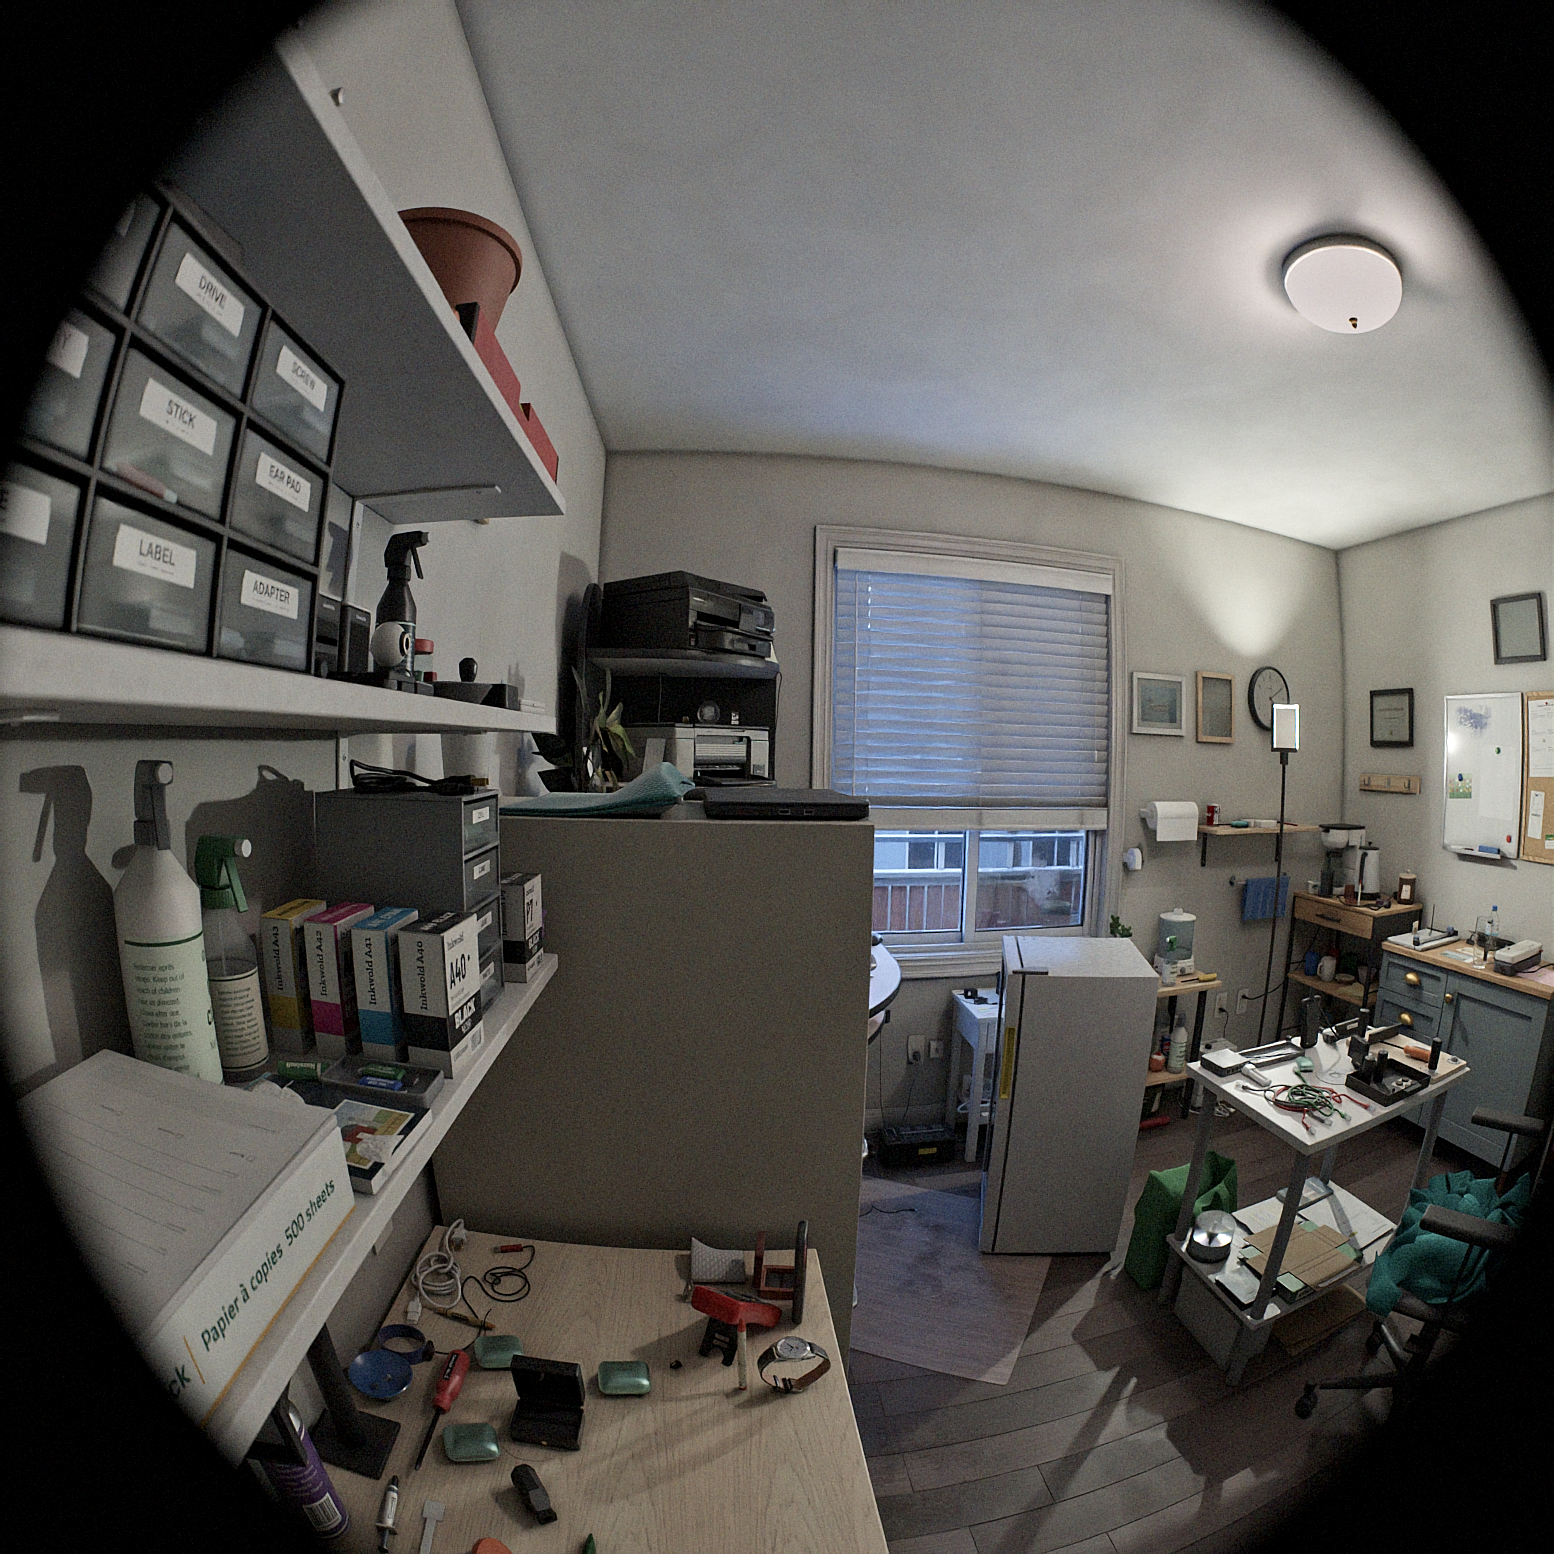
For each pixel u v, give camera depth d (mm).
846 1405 686
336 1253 304
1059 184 1168
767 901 1027
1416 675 2636
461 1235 925
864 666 2944
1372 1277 952
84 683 154
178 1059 359
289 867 677
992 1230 2047
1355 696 3106
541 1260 925
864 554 2872
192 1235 203
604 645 2352
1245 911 3062
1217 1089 1551
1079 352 1860
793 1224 1045
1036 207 1260
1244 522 3069
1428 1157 1297
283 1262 256
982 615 2970
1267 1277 1246
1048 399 2197
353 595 812
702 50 880
